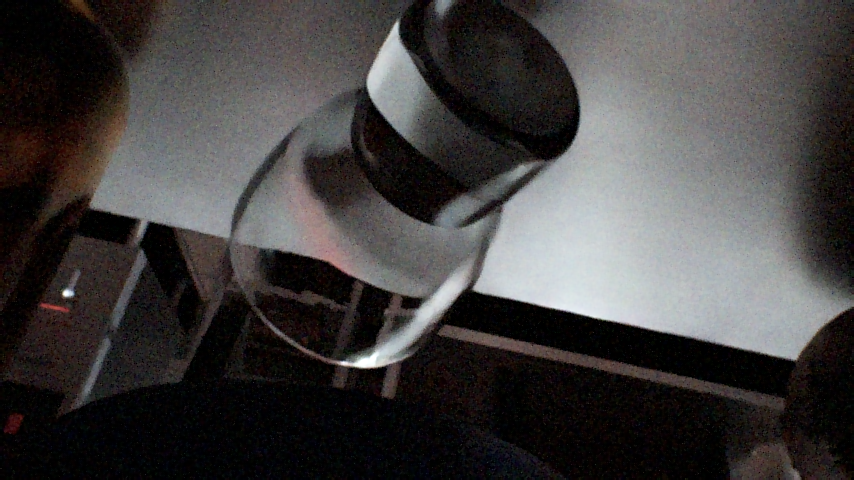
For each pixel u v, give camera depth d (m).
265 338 2.494
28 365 1.904
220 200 0.246
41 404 1.857
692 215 0.202
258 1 0.164
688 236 0.211
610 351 2.465
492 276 0.255
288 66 0.181
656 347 2.369
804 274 0.216
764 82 0.156
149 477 0.057
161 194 0.250
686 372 2.492
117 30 0.182
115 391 2.116
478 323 2.476
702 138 0.175
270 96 0.193
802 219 0.194
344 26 0.166
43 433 0.068
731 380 2.477
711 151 0.178
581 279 0.244
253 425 0.063
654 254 0.223
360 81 0.181
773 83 0.156
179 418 0.064
